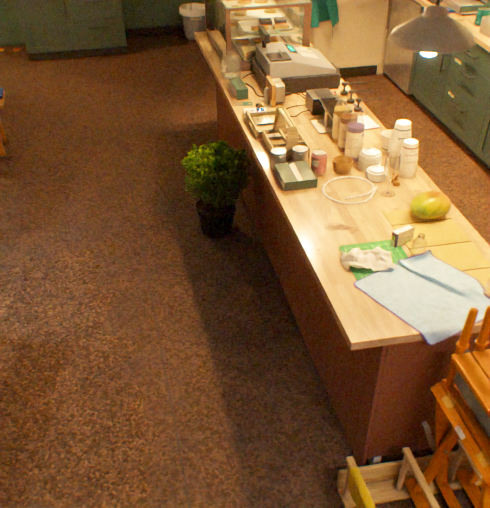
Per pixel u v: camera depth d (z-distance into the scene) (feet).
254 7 12.553
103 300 12.234
